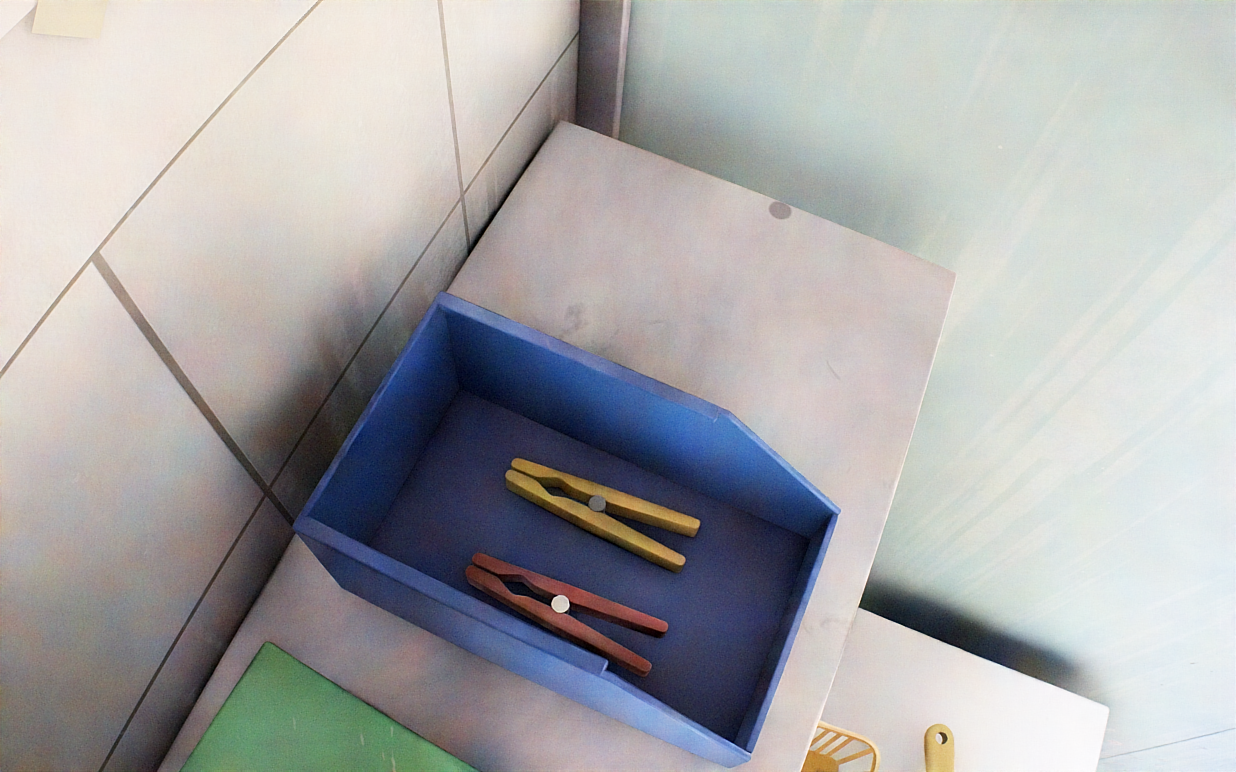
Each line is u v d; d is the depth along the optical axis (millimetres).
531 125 442
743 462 332
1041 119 379
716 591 351
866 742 702
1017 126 388
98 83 172
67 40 159
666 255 432
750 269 431
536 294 417
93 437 215
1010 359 522
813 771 758
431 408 361
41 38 153
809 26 395
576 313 413
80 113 171
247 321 268
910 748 774
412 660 335
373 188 313
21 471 193
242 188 239
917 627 937
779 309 421
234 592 327
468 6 323
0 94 149
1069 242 429
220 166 225
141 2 174
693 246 435
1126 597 695
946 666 813
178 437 254
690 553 358
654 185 452
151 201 204
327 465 369
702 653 339
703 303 420
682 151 499
